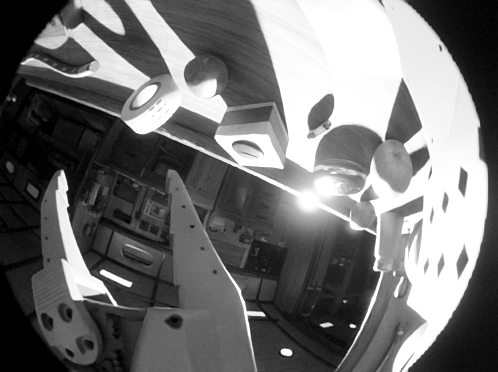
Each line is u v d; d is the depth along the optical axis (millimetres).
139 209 1925
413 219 218
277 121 136
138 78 135
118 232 1740
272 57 89
